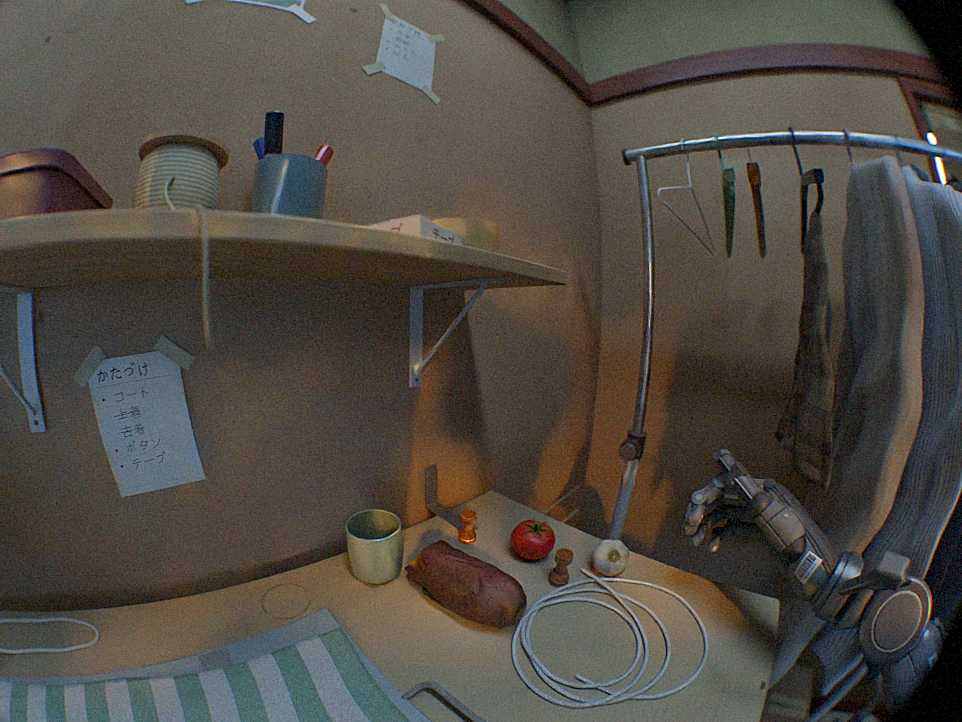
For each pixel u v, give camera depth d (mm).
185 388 277
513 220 575
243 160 281
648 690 155
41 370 167
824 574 106
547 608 285
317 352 372
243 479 324
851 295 242
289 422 357
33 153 64
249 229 154
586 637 236
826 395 211
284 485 357
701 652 174
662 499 737
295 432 363
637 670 181
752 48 334
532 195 607
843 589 80
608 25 634
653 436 765
